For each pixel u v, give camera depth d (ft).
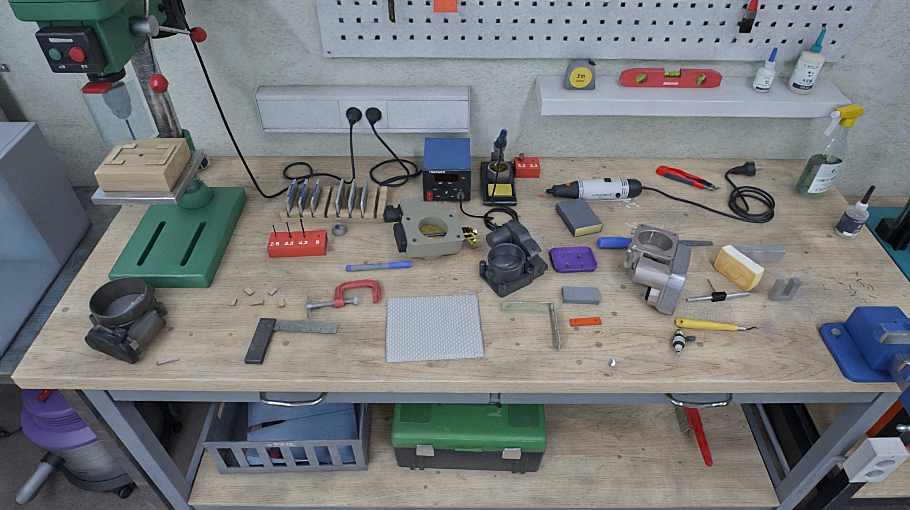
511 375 3.362
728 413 5.602
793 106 4.223
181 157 3.684
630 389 3.387
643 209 4.478
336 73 4.486
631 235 4.257
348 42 4.242
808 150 4.953
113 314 3.586
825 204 4.537
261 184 4.694
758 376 3.358
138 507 5.710
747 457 5.268
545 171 4.839
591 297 3.755
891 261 4.066
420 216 3.988
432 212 4.034
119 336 3.271
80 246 4.631
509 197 4.441
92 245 4.640
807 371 3.383
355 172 4.818
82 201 5.056
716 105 4.222
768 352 3.484
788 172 4.850
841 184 5.200
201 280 3.802
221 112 3.974
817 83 4.416
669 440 5.394
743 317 3.686
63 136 4.870
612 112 4.266
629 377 3.353
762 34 4.186
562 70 4.465
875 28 4.217
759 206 4.513
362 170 4.839
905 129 4.802
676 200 4.563
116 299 3.677
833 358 3.451
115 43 3.025
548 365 3.413
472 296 3.790
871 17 4.161
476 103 4.662
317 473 5.150
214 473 5.141
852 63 4.407
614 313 3.708
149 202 3.520
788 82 4.422
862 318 3.406
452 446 4.857
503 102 4.655
